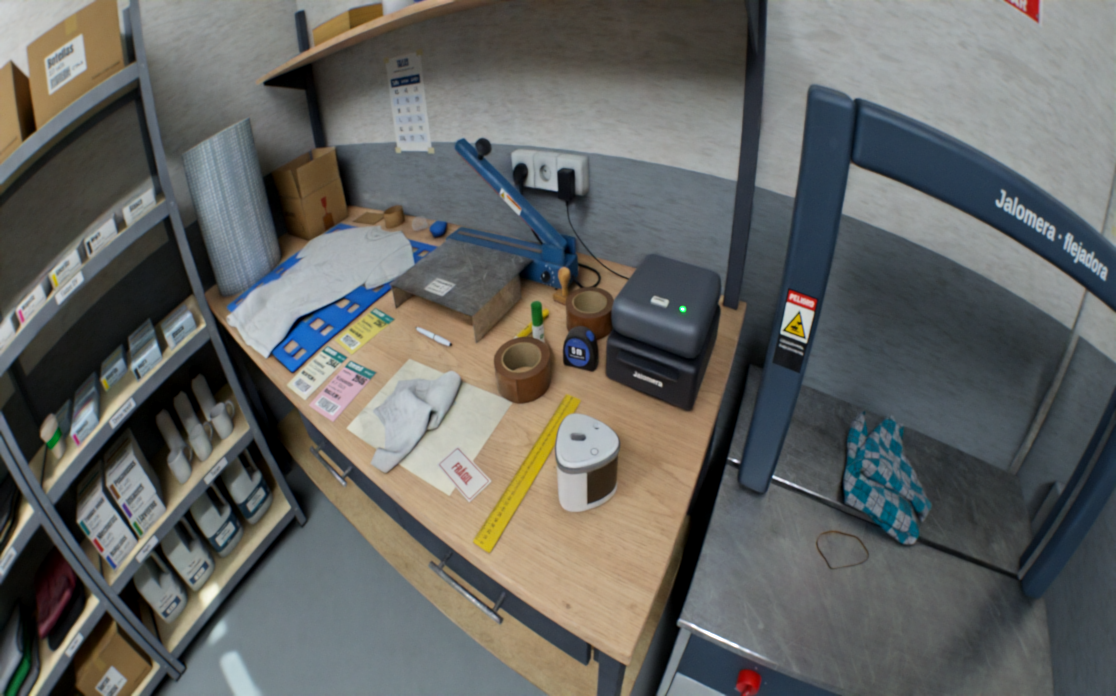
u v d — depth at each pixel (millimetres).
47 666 448
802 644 531
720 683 650
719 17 741
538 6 944
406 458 726
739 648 551
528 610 639
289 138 1610
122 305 1028
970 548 543
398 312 1077
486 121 1203
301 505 1756
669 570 1270
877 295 796
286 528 1659
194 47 1043
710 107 851
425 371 896
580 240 1148
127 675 819
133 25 588
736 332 928
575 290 990
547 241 1058
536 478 686
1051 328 488
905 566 570
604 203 1123
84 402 776
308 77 1514
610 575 559
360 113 1494
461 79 1176
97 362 942
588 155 1081
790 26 666
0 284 441
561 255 1032
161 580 1091
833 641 520
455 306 947
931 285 697
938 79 513
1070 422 488
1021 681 315
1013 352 588
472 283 1016
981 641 411
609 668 605
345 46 1254
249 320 1106
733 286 966
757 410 670
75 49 432
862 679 462
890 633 497
